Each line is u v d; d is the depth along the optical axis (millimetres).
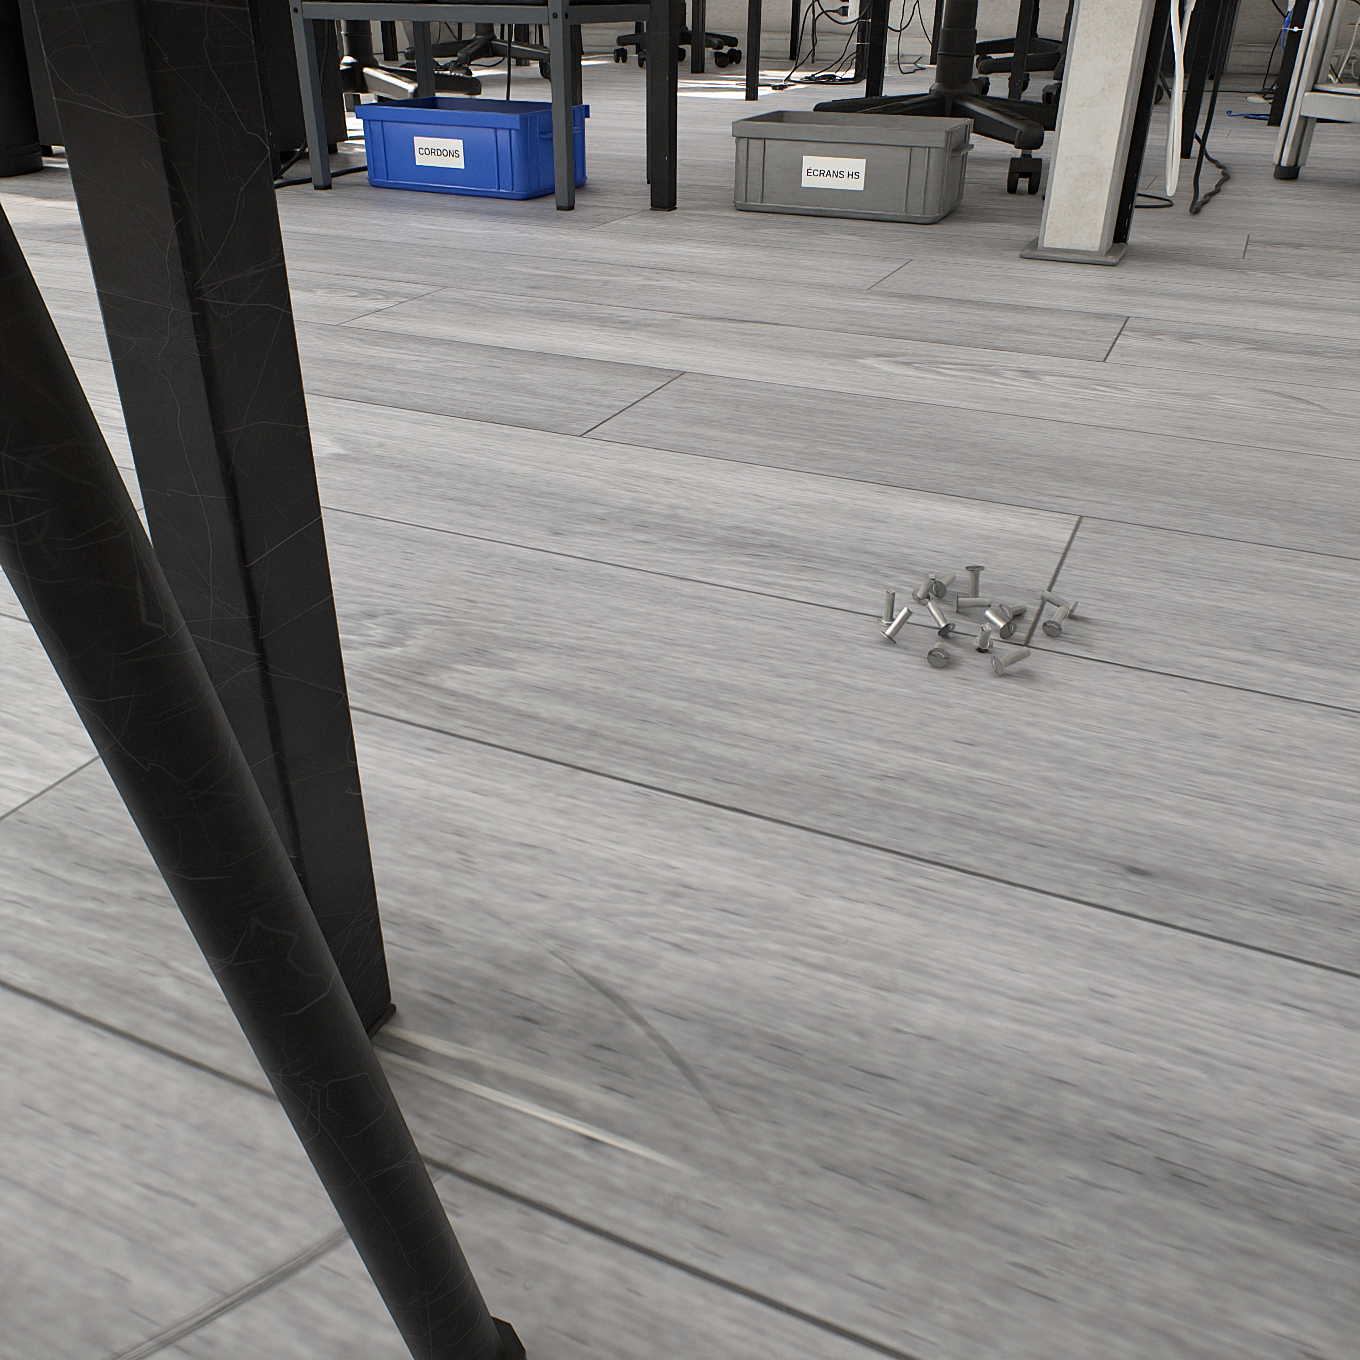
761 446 874
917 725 545
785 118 1888
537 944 418
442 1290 252
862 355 1093
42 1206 327
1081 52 1385
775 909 435
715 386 1004
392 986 400
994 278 1389
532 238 1581
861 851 465
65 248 1493
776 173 1741
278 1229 322
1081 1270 314
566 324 1182
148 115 237
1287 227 1709
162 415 272
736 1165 341
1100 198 1444
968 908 437
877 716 552
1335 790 504
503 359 1070
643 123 2913
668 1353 294
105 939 419
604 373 1034
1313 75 2059
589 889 444
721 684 575
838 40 5436
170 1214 326
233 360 266
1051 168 1454
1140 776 511
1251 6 4800
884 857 462
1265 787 505
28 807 485
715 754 523
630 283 1348
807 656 600
